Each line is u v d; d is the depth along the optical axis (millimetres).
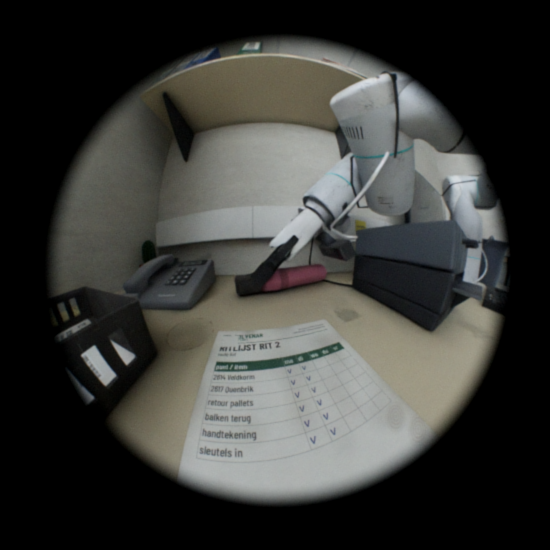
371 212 419
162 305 147
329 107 190
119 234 184
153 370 50
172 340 93
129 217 213
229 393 54
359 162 111
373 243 186
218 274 434
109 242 149
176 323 125
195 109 154
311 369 77
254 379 69
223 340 110
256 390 60
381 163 75
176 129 176
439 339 50
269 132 319
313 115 247
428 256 79
